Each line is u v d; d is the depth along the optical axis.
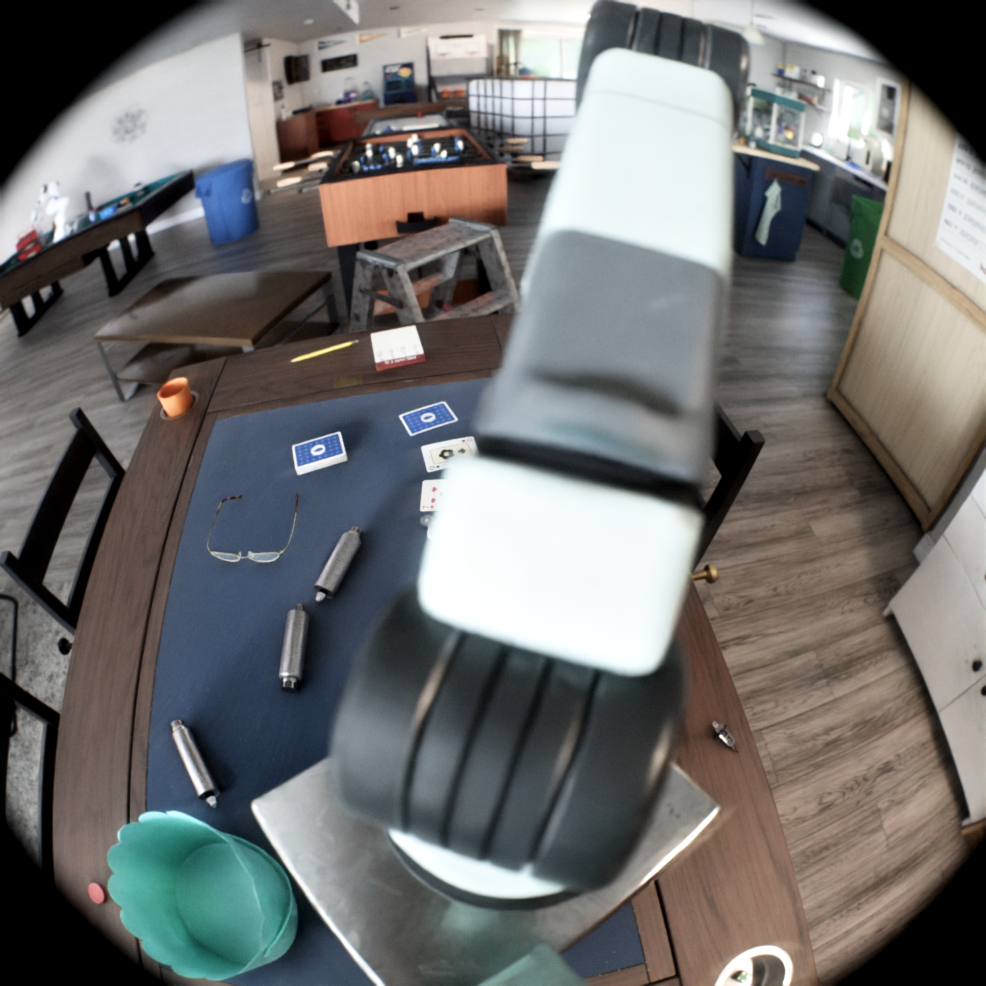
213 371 1.097
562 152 4.630
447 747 0.160
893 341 1.722
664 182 0.182
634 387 0.170
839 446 2.041
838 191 3.774
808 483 1.890
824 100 3.826
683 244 0.177
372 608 0.691
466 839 0.159
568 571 0.165
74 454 0.843
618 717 0.159
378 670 0.173
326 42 6.243
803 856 0.990
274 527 0.785
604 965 0.381
